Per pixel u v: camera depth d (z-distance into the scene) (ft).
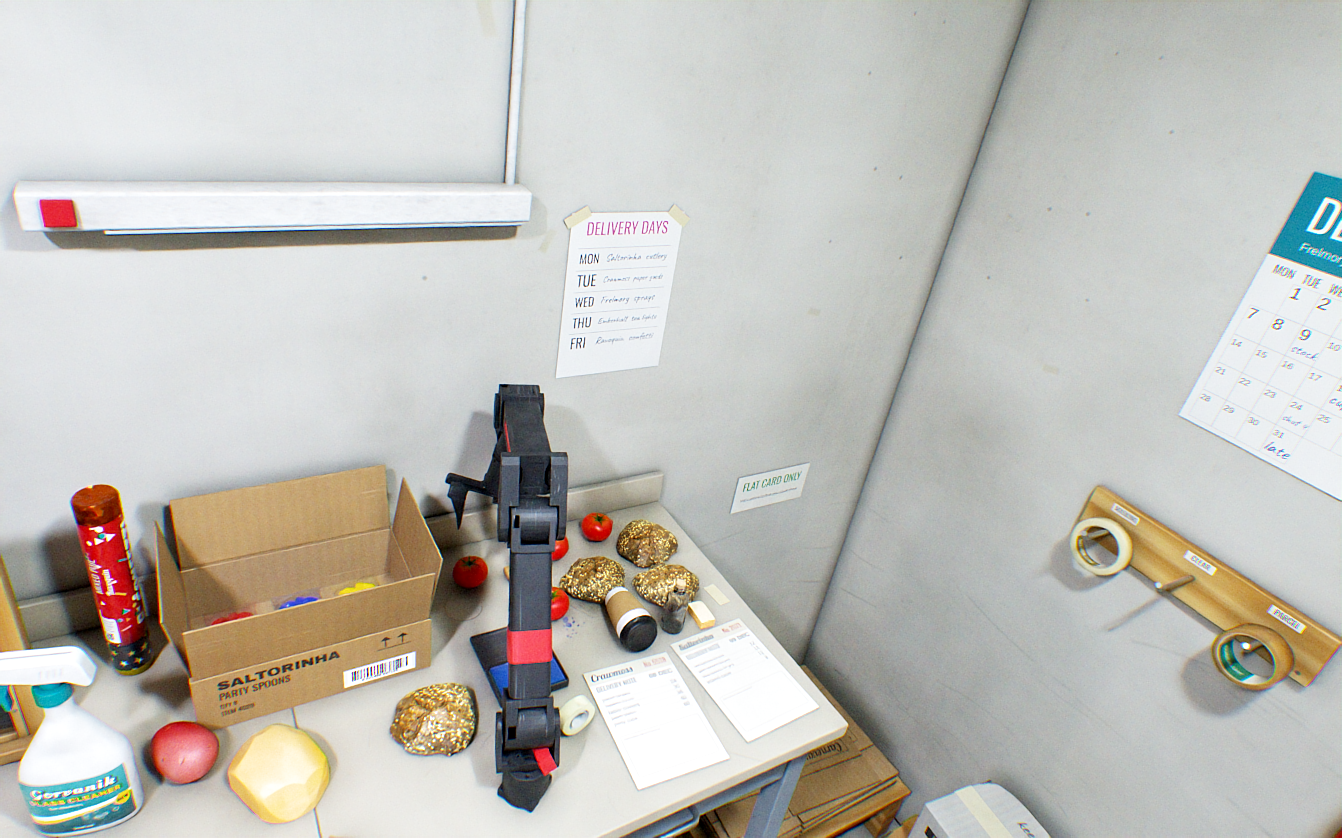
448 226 3.688
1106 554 5.028
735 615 4.666
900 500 6.461
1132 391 4.749
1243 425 4.261
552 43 3.649
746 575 6.620
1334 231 3.814
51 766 2.893
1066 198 4.931
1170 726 4.831
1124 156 4.602
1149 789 4.998
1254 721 4.425
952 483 5.988
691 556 5.063
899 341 6.049
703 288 4.831
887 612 6.762
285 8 3.081
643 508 5.420
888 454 6.504
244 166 3.286
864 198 5.115
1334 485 3.954
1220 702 4.565
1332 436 3.933
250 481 4.006
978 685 6.039
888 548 6.649
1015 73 5.105
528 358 4.460
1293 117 3.896
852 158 4.894
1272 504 4.205
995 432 5.604
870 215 5.219
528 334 4.380
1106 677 5.142
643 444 5.251
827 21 4.312
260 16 3.054
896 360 6.150
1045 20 4.889
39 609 3.735
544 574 3.384
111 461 3.621
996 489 5.662
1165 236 4.472
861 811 6.441
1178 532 4.634
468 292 4.074
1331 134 3.780
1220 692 4.558
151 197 3.037
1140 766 5.028
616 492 5.258
